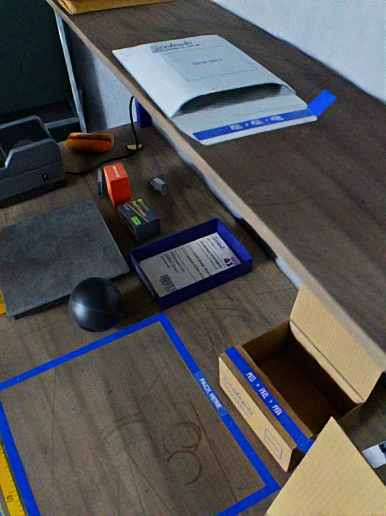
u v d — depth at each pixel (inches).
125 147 56.46
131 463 31.66
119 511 29.37
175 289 42.13
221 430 34.29
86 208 45.67
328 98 24.27
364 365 31.63
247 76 24.33
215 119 22.95
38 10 76.03
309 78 27.63
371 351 15.31
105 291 36.43
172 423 34.11
